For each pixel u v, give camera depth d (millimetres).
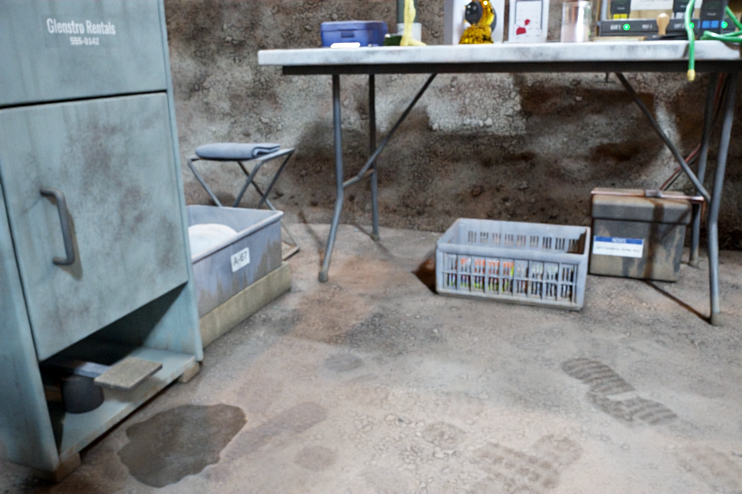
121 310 1200
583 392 1363
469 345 1597
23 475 1123
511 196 2586
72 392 1210
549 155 2578
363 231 2656
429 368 1486
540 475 1097
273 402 1354
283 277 1966
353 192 2837
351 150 2891
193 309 1426
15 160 949
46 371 1398
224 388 1415
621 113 2548
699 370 1442
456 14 1842
